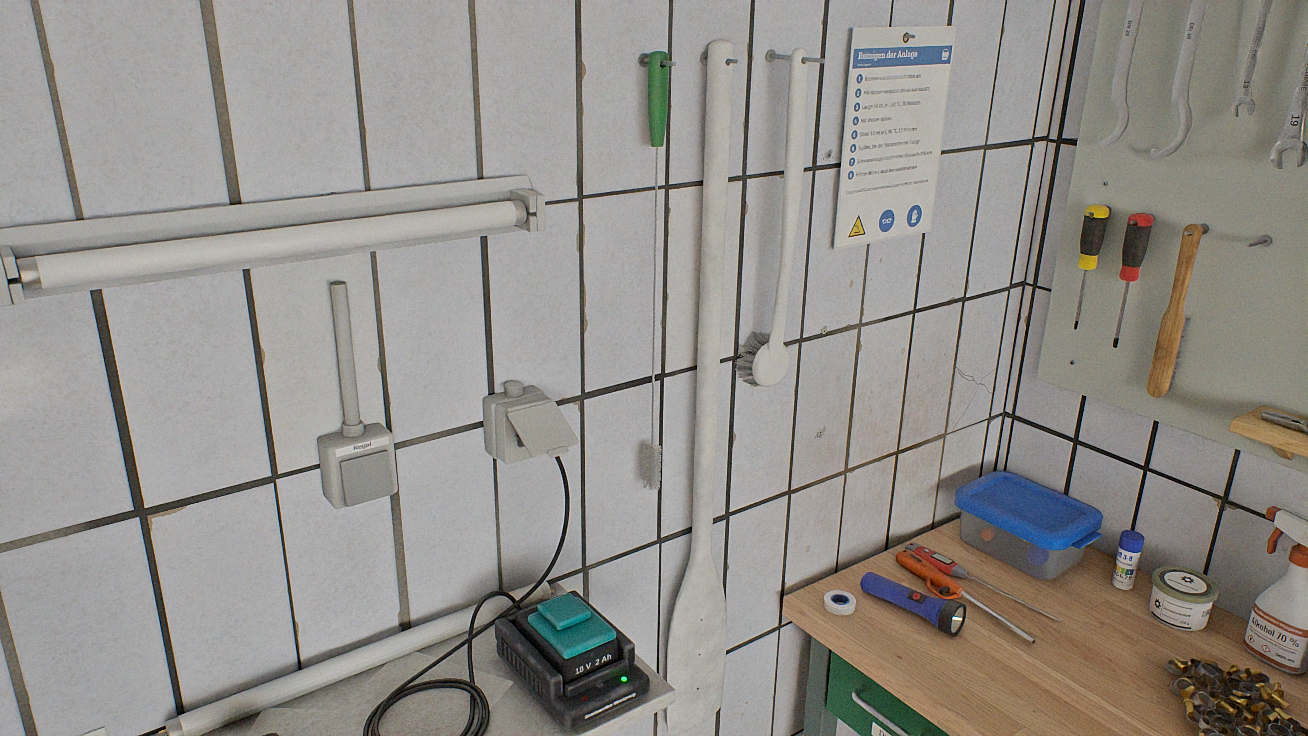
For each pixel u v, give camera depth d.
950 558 1.673
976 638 1.469
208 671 1.038
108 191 0.848
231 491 0.995
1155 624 1.512
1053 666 1.413
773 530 1.528
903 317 1.560
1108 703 1.343
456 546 1.178
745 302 1.341
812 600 1.551
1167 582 1.510
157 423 0.930
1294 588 1.383
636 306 1.230
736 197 1.273
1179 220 1.467
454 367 1.102
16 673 0.927
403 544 1.135
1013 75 1.537
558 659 1.046
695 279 1.275
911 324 1.580
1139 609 1.548
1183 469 1.571
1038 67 1.568
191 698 1.036
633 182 1.170
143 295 0.889
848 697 1.536
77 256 0.785
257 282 0.945
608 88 1.110
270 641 1.070
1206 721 1.290
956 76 1.458
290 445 1.015
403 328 1.050
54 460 0.888
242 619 1.043
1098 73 1.521
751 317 1.357
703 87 1.189
